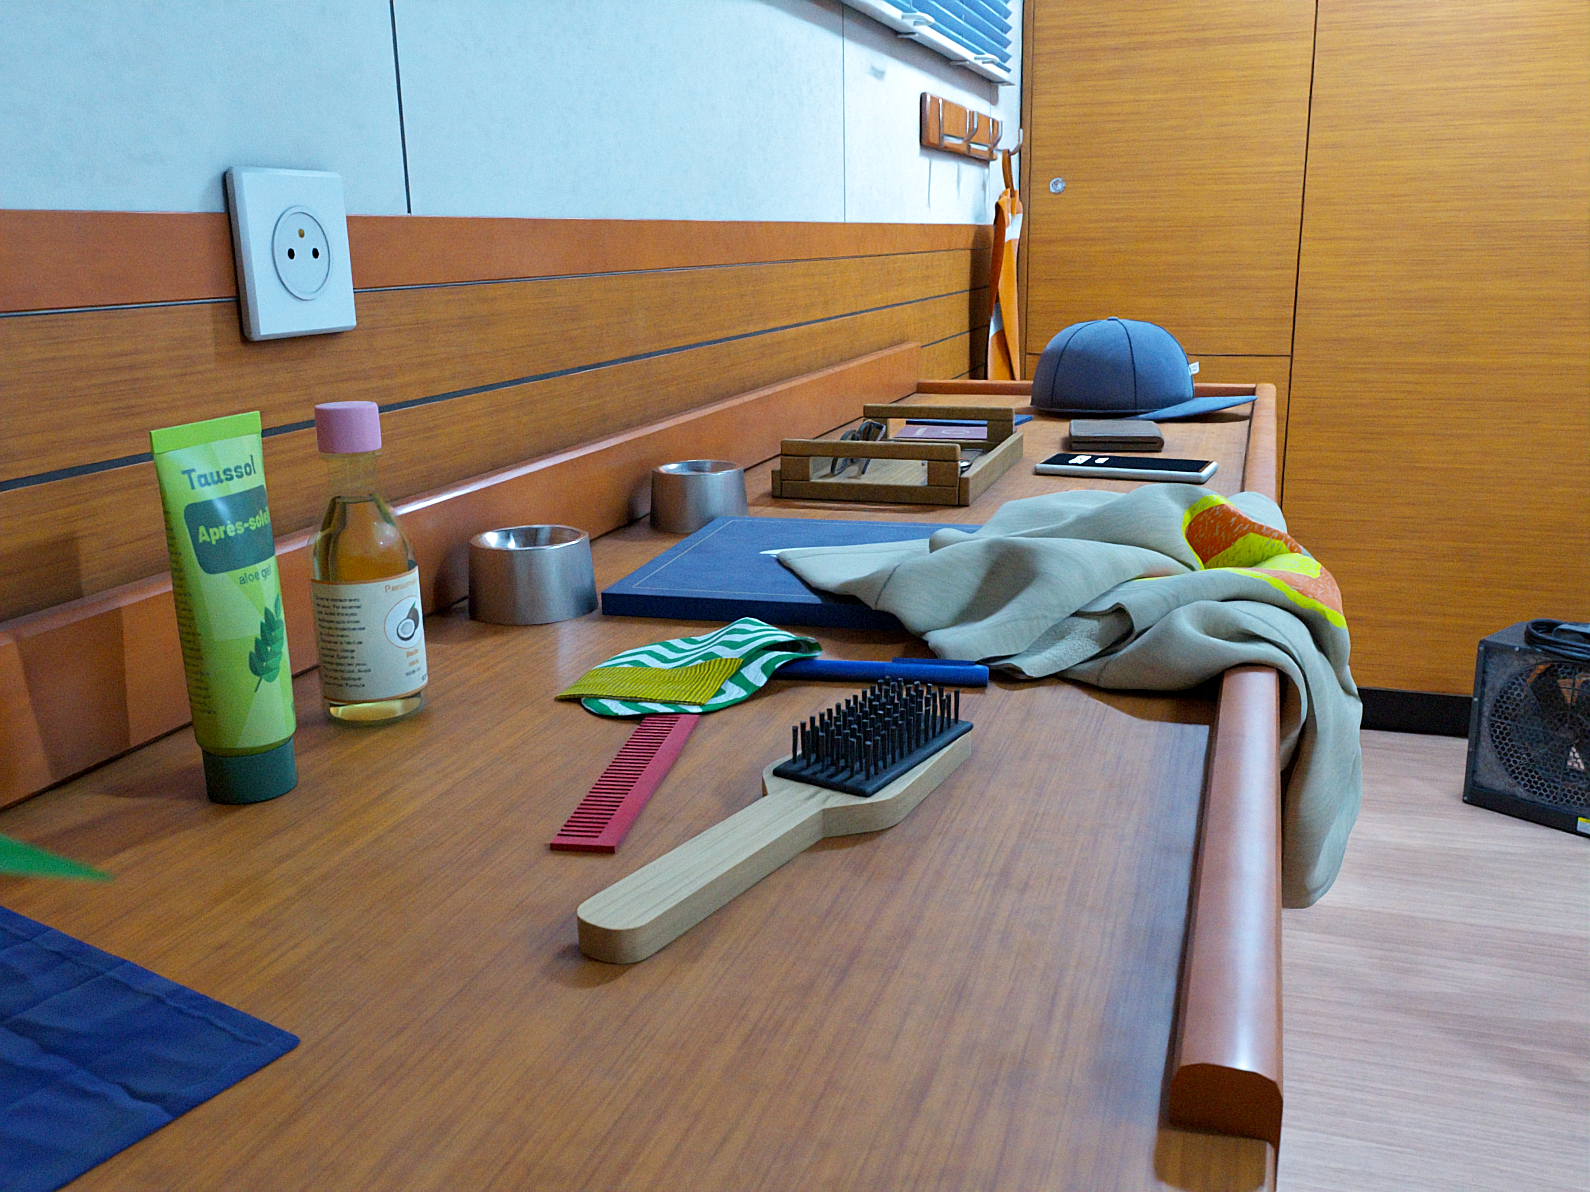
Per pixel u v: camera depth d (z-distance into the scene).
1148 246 2.609
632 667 0.691
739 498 1.039
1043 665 0.667
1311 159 2.482
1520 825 2.283
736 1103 0.348
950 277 2.150
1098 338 1.591
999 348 2.352
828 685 0.671
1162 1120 0.338
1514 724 2.291
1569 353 2.424
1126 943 0.422
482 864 0.485
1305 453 2.608
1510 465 2.498
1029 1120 0.339
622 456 1.035
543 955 0.422
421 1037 0.380
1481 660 2.307
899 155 1.815
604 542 1.000
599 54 1.004
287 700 0.545
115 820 0.528
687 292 1.184
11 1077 0.363
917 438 1.456
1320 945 1.914
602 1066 0.365
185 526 0.505
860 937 0.429
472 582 0.800
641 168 1.082
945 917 0.441
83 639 0.566
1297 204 2.507
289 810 0.535
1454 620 2.594
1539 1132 1.511
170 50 0.618
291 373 0.709
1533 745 2.269
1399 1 2.377
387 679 0.619
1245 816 0.469
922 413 1.354
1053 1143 0.330
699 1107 0.347
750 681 0.659
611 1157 0.328
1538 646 2.218
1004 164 2.290
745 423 1.277
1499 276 2.430
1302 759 0.666
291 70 0.694
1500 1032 1.700
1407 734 2.702
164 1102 0.351
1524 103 2.354
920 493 1.114
